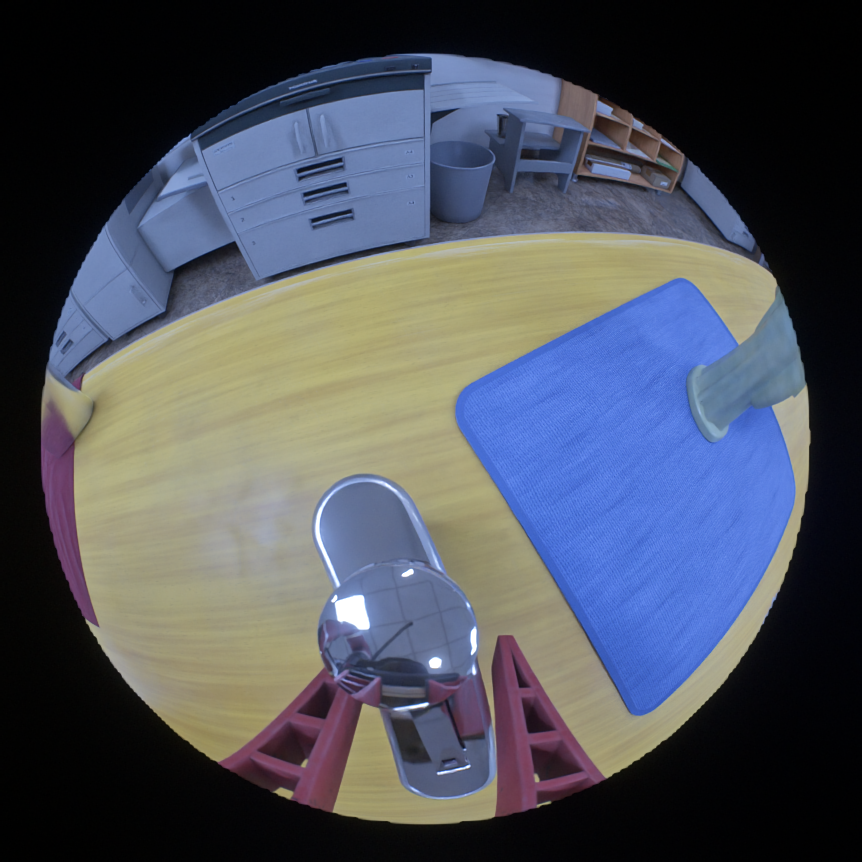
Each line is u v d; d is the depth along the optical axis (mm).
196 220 1077
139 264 1002
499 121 1263
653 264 260
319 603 183
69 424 191
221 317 240
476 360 226
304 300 242
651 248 267
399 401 218
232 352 230
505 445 207
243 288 1359
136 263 976
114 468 204
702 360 227
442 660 52
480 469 205
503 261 253
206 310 243
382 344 230
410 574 57
